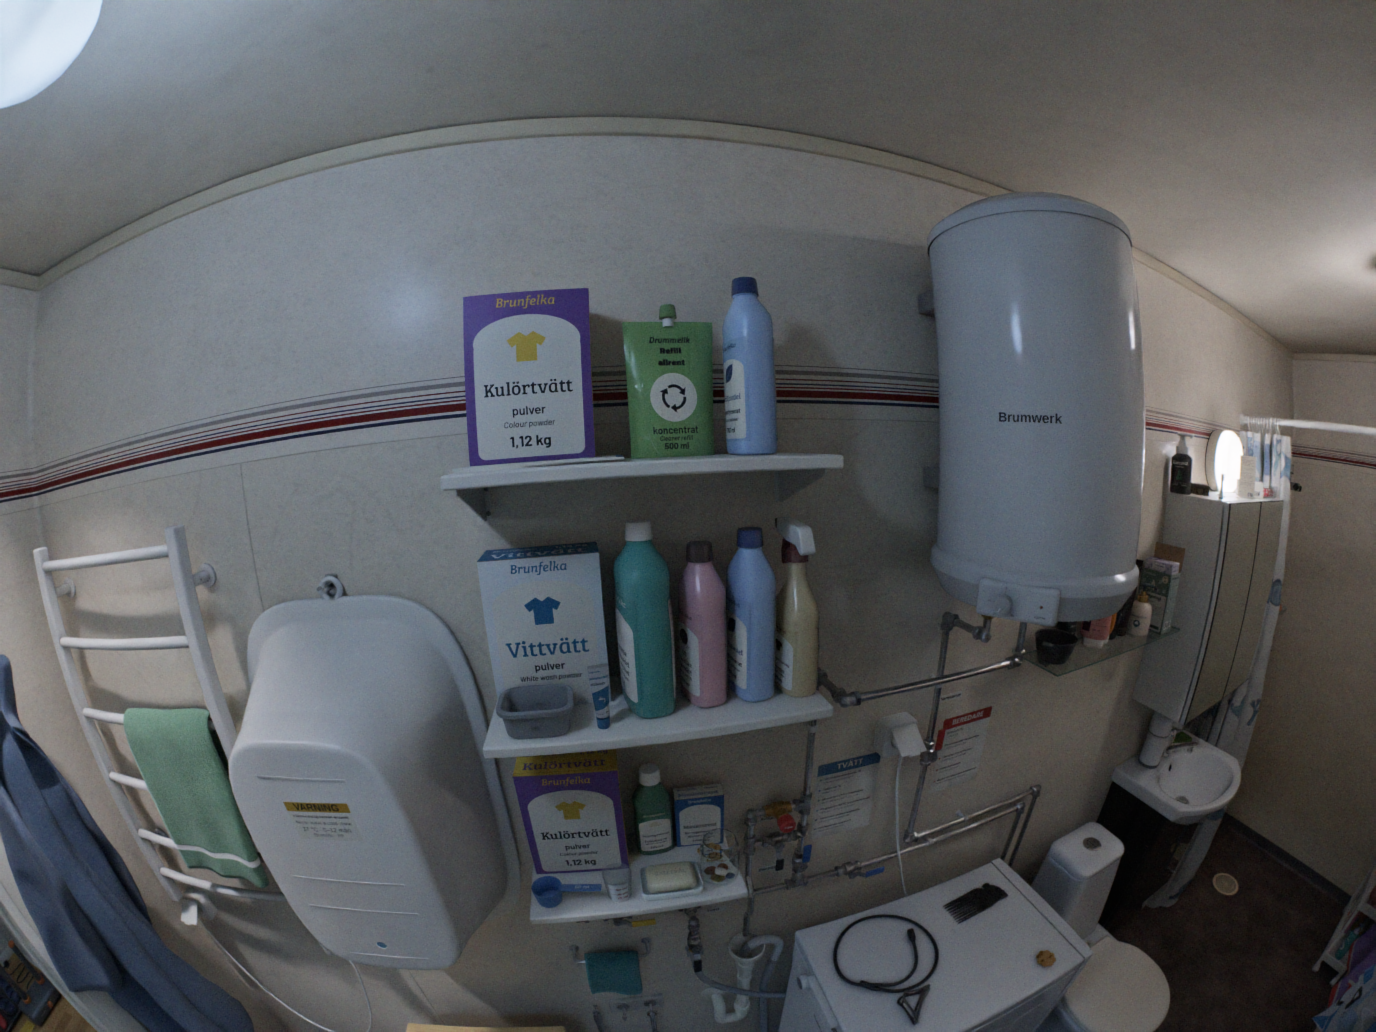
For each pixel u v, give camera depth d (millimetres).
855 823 1020
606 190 687
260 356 636
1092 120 463
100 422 573
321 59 359
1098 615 583
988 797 1102
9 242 281
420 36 381
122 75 188
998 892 943
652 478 793
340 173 595
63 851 406
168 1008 456
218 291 591
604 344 739
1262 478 1069
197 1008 539
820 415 819
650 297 736
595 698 667
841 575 884
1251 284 772
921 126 625
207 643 648
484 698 816
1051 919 817
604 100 600
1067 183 685
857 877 1069
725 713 707
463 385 714
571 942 965
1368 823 615
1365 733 777
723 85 570
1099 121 458
